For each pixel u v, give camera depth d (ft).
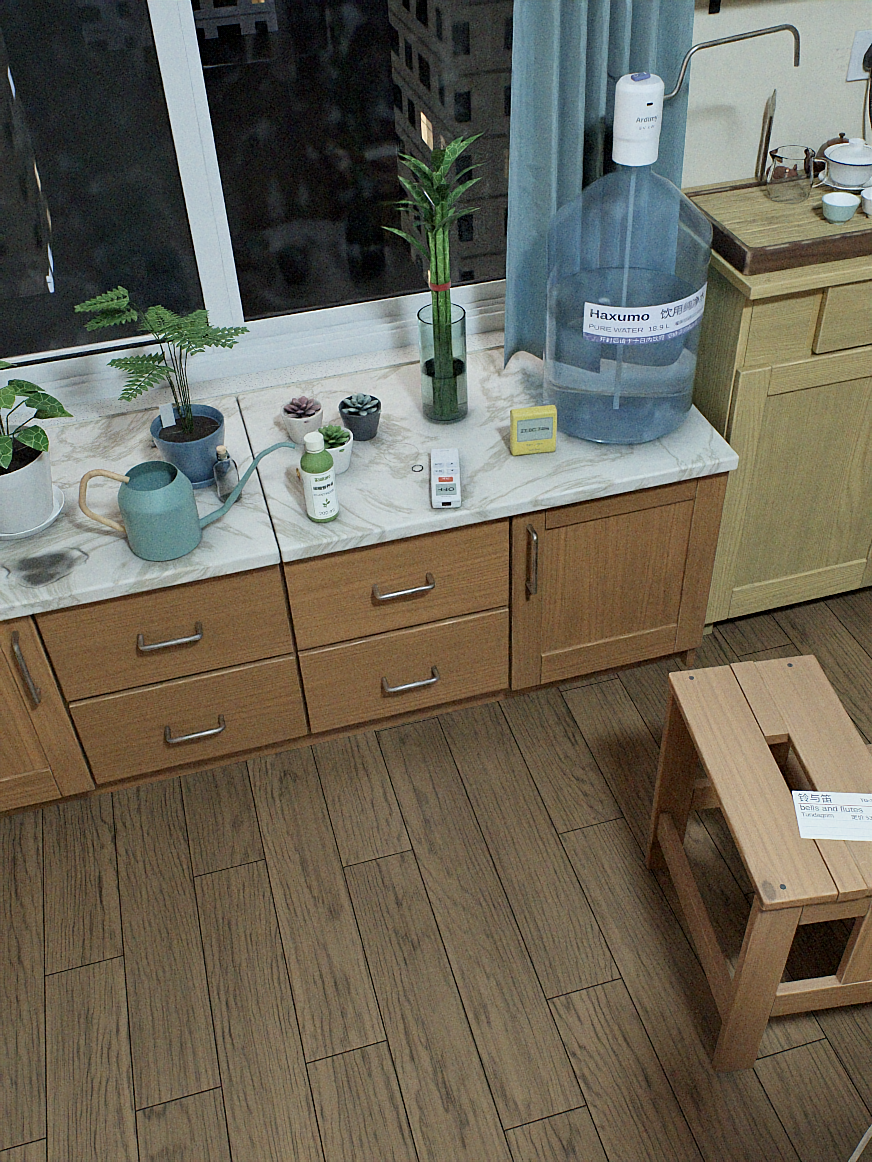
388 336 7.259
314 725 6.782
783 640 7.671
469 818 6.635
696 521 6.573
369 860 6.440
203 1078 5.502
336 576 6.094
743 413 6.441
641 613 6.979
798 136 6.926
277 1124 5.316
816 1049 5.483
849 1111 5.251
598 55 5.906
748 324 6.140
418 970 5.896
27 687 5.982
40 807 6.809
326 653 6.434
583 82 5.917
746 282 5.921
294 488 6.179
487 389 6.895
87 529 5.971
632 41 6.020
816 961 5.840
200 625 6.004
